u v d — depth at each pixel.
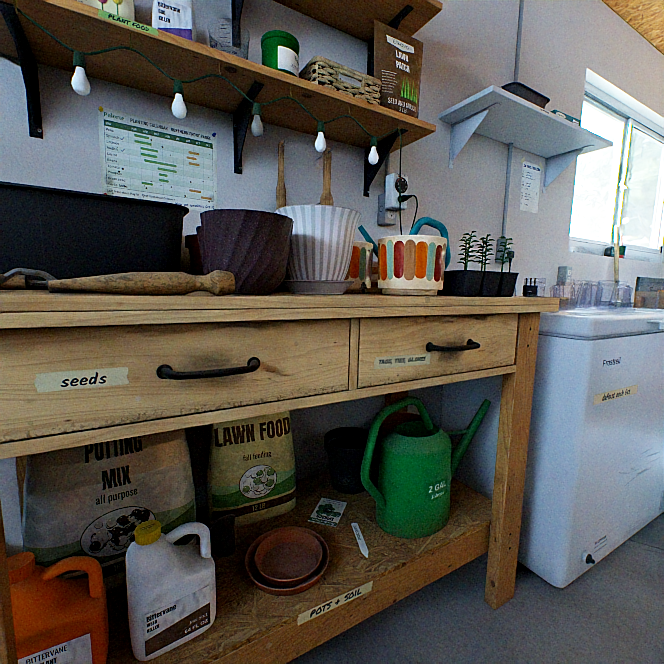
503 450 0.977
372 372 0.690
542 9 1.644
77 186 0.863
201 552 0.699
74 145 0.851
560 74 1.771
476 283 0.849
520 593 1.086
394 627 0.969
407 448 0.930
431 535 0.955
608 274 2.271
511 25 1.554
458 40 1.412
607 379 1.047
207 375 0.487
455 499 1.121
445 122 1.429
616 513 1.203
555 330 1.036
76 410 0.454
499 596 1.027
